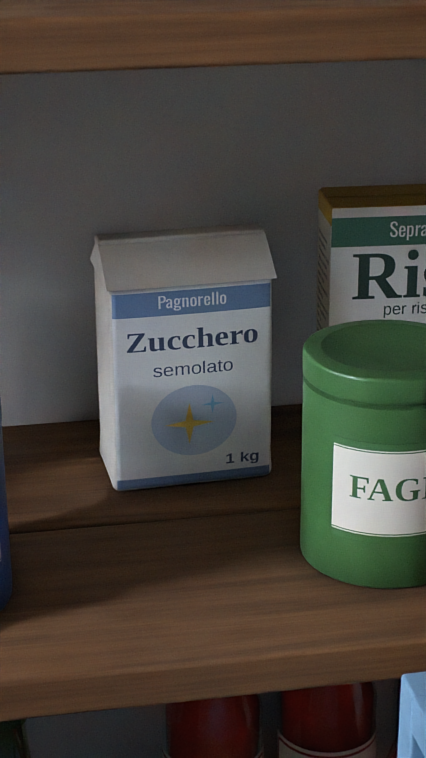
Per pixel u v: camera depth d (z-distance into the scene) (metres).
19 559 0.885
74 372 1.086
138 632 0.807
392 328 0.873
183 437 0.958
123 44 0.650
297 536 0.910
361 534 0.836
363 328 0.874
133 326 0.923
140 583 0.857
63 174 1.029
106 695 0.776
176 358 0.936
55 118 1.013
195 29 0.653
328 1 0.681
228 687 0.787
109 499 0.959
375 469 0.819
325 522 0.849
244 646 0.793
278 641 0.797
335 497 0.837
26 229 1.039
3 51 0.642
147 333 0.926
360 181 1.070
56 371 1.083
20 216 1.035
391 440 0.811
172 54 0.655
